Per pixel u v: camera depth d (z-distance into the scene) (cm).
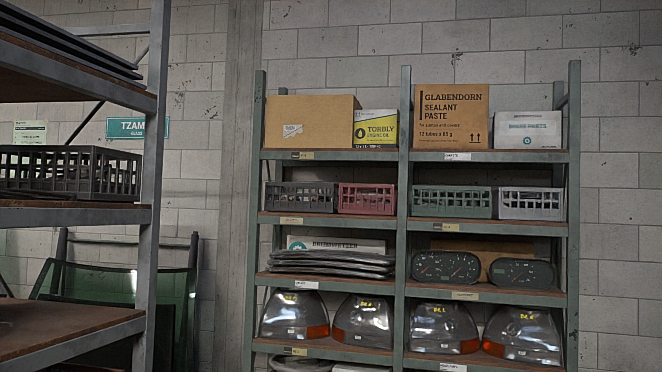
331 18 326.3
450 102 263.0
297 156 278.8
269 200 286.7
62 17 375.0
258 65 336.2
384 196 268.3
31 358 125.4
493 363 249.2
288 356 308.0
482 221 254.3
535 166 287.2
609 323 278.7
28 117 377.0
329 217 272.9
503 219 254.8
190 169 343.4
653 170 277.9
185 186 343.7
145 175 176.0
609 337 278.3
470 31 305.2
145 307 173.1
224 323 331.3
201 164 341.7
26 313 161.0
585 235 284.0
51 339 131.9
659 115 278.8
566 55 291.8
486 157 255.4
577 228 243.5
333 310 315.2
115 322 157.0
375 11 319.7
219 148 339.4
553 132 253.9
